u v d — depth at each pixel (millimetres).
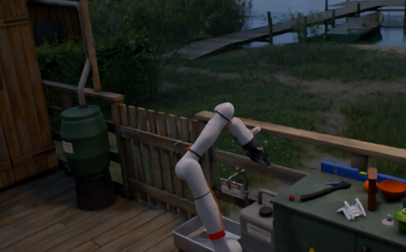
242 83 9624
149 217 3657
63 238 3470
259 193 2681
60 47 7435
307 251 2151
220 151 3055
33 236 3536
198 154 2067
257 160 2185
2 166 4257
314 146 6096
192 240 2873
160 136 3424
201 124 3070
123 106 3679
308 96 8375
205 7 15832
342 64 10462
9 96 4218
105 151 3762
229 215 4509
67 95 4289
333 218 2006
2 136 4228
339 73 10014
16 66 4222
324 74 9822
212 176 3176
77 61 7547
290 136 2576
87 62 3837
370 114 7113
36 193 4253
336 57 11295
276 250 2290
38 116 4448
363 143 2350
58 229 3604
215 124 2067
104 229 3543
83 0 3681
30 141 4429
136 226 3543
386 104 7361
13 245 3439
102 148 3734
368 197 2028
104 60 7974
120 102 3736
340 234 1995
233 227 3060
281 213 2197
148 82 8721
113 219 3676
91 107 3761
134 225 3560
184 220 3567
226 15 17052
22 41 4227
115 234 3460
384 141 5946
